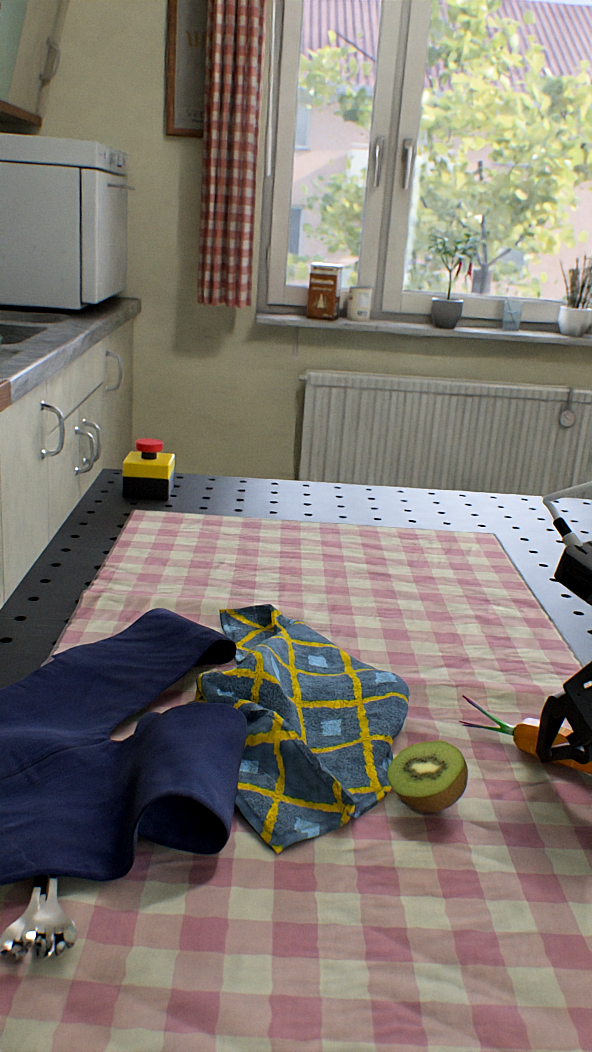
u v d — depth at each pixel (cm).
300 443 322.1
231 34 263.1
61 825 62.1
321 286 302.2
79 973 52.0
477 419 312.3
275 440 321.6
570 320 305.7
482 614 104.6
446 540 128.6
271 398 316.9
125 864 59.5
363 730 75.5
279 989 51.9
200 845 62.7
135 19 279.6
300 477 318.0
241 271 282.8
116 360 276.1
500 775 73.8
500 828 67.3
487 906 59.4
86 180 240.3
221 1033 48.8
